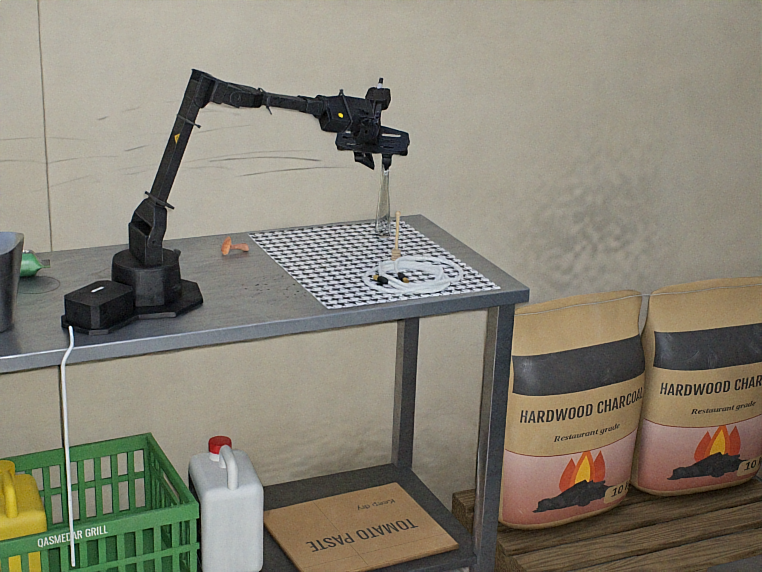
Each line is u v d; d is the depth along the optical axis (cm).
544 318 305.4
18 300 245.5
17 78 258.1
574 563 306.5
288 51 279.2
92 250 273.0
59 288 252.1
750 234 350.4
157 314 239.6
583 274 332.1
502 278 266.5
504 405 271.9
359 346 312.1
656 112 324.1
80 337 230.5
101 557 253.2
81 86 263.8
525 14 299.6
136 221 247.2
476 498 281.6
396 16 286.7
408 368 311.3
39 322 236.1
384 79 290.7
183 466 303.7
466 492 335.6
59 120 264.3
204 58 272.2
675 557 310.5
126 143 271.7
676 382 320.2
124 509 301.2
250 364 301.7
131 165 273.7
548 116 311.6
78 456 278.9
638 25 313.1
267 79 279.5
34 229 270.0
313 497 305.4
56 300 246.3
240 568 271.8
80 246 275.3
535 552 310.3
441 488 337.1
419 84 294.7
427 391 324.8
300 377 308.4
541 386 302.0
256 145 283.7
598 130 318.8
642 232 335.2
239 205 286.9
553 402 303.8
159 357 291.6
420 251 279.8
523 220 318.9
